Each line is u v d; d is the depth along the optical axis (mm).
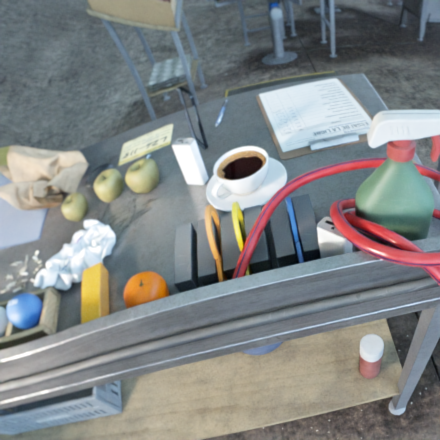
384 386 1196
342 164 570
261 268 554
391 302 542
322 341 1257
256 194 648
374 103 799
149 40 3127
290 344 1250
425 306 582
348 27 3075
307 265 435
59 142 2253
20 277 587
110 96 2555
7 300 514
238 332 503
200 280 537
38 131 2328
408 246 429
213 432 1120
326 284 457
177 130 770
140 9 1497
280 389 1185
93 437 1081
